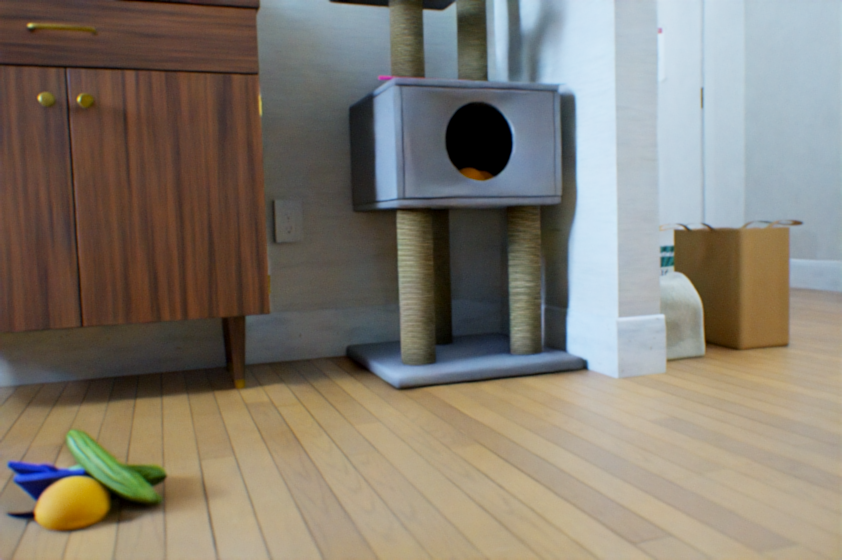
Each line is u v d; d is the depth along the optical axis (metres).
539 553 0.842
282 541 0.897
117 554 0.875
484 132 2.214
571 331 1.934
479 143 2.210
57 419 1.527
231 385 1.807
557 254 1.999
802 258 3.697
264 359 2.093
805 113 3.634
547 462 1.158
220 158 1.656
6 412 1.602
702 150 3.931
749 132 3.981
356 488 1.070
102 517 0.973
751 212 3.998
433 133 1.737
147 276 1.618
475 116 2.201
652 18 1.734
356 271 2.178
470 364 1.797
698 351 1.973
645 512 0.950
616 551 0.841
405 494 1.040
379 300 2.206
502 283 2.330
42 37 1.524
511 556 0.837
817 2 3.535
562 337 1.979
